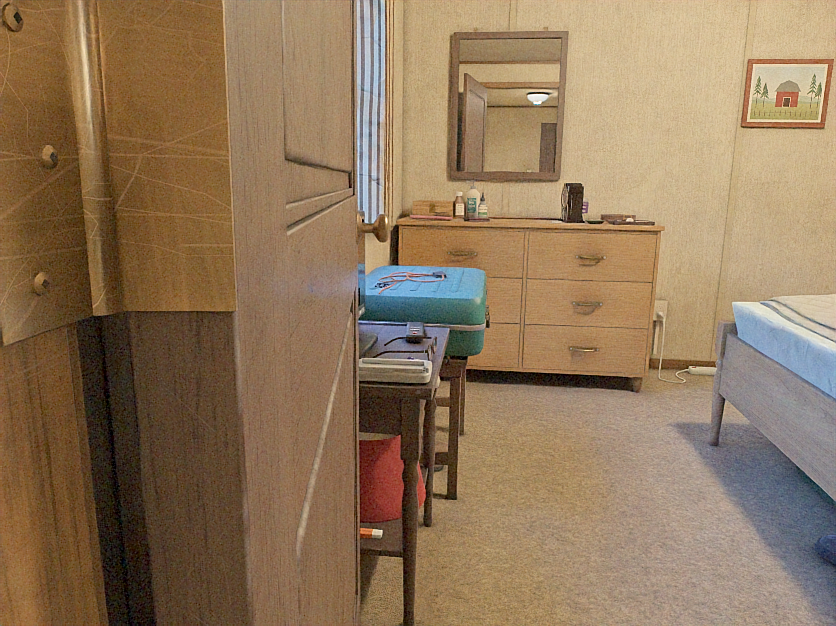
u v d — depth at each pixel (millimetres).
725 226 3345
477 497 2072
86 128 169
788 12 3096
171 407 196
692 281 3425
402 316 1900
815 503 2050
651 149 3311
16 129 147
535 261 3038
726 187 3303
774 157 3243
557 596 1577
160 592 209
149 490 201
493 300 3104
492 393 3095
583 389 3171
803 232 3301
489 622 1480
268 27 240
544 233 3005
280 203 271
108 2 169
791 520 1944
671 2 3154
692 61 3198
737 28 3140
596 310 3050
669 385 3250
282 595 277
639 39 3208
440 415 2796
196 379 195
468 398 3019
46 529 164
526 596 1576
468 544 1801
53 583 167
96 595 187
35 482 159
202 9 171
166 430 198
